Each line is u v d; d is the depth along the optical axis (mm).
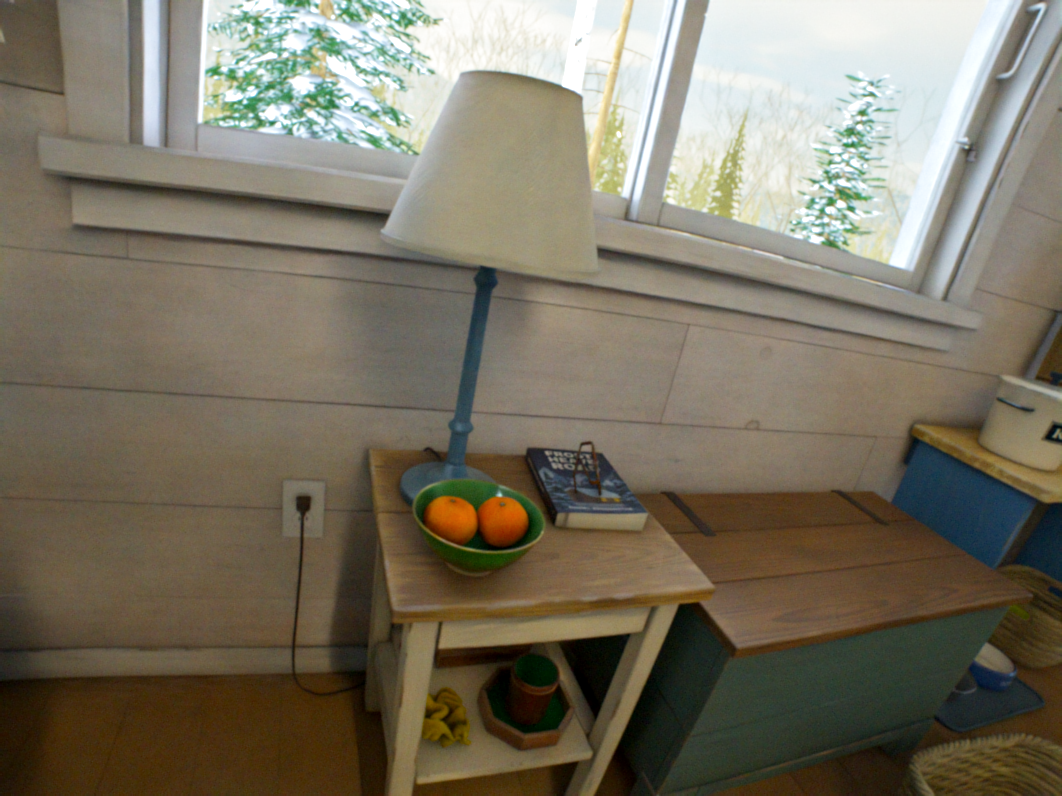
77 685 916
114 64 597
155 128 690
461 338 893
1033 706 1304
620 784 968
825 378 1158
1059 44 979
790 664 796
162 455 825
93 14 573
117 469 812
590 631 691
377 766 918
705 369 1054
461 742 783
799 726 903
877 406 1247
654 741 876
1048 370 1292
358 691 1063
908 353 1206
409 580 595
